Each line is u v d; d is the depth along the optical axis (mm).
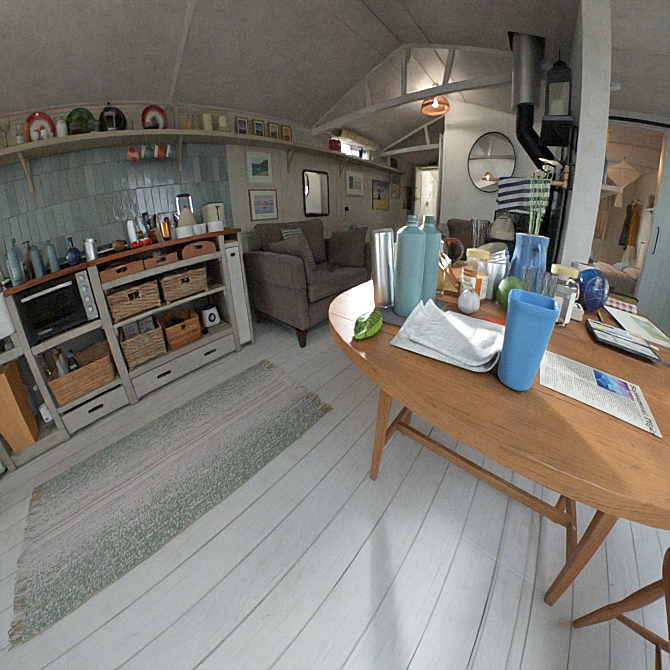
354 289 681
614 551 553
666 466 132
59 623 455
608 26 442
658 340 320
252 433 1295
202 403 1520
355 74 1992
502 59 1303
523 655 443
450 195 3010
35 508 754
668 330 1418
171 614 590
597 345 344
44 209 1118
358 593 675
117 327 1376
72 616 490
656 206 1288
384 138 3463
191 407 1483
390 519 878
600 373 274
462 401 266
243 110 2046
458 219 2829
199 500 949
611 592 460
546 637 455
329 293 2192
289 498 979
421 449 1154
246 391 1621
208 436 1272
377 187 4054
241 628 589
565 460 177
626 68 849
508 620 529
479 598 603
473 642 511
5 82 595
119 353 1375
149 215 1729
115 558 689
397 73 2053
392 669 498
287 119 2427
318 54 1660
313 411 1432
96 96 1130
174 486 995
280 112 2272
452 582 661
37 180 1032
